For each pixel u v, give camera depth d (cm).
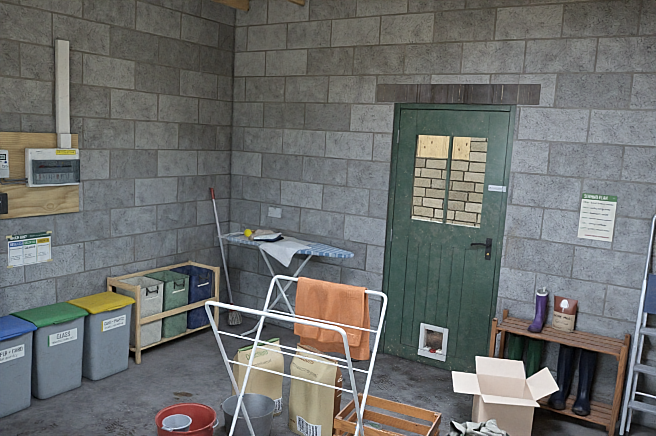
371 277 458.7
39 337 344.5
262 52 496.6
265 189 509.5
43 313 358.2
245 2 494.7
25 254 370.4
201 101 487.8
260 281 523.3
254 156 512.7
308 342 278.2
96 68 398.1
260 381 337.3
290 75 482.9
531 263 388.7
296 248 440.0
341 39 452.4
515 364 360.1
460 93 403.8
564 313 371.5
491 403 324.2
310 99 474.1
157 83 445.3
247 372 264.0
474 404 349.4
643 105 342.5
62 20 371.8
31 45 356.5
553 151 373.9
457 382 339.6
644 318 343.1
